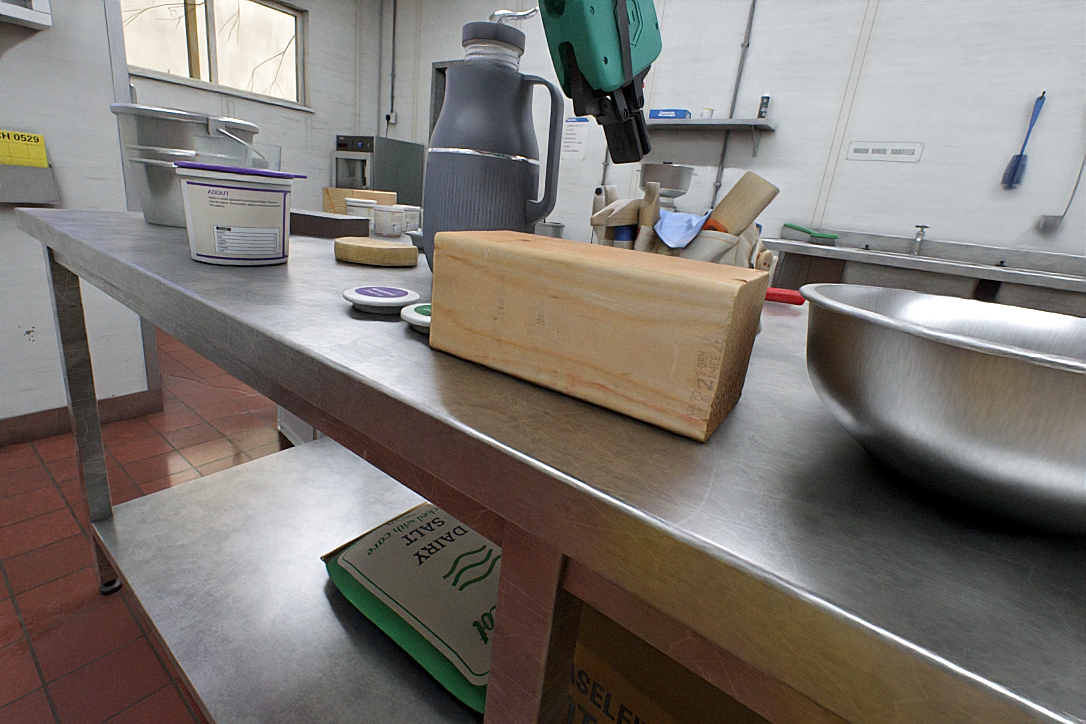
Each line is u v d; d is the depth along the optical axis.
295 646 0.850
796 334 0.565
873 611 0.161
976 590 0.176
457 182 0.551
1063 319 0.293
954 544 0.202
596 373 0.294
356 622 0.909
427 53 4.603
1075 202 2.294
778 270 3.021
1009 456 0.184
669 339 0.264
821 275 2.957
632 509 0.203
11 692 0.919
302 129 4.576
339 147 4.686
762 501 0.217
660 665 0.592
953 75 2.476
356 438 0.382
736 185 0.441
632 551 0.204
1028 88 2.328
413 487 0.347
